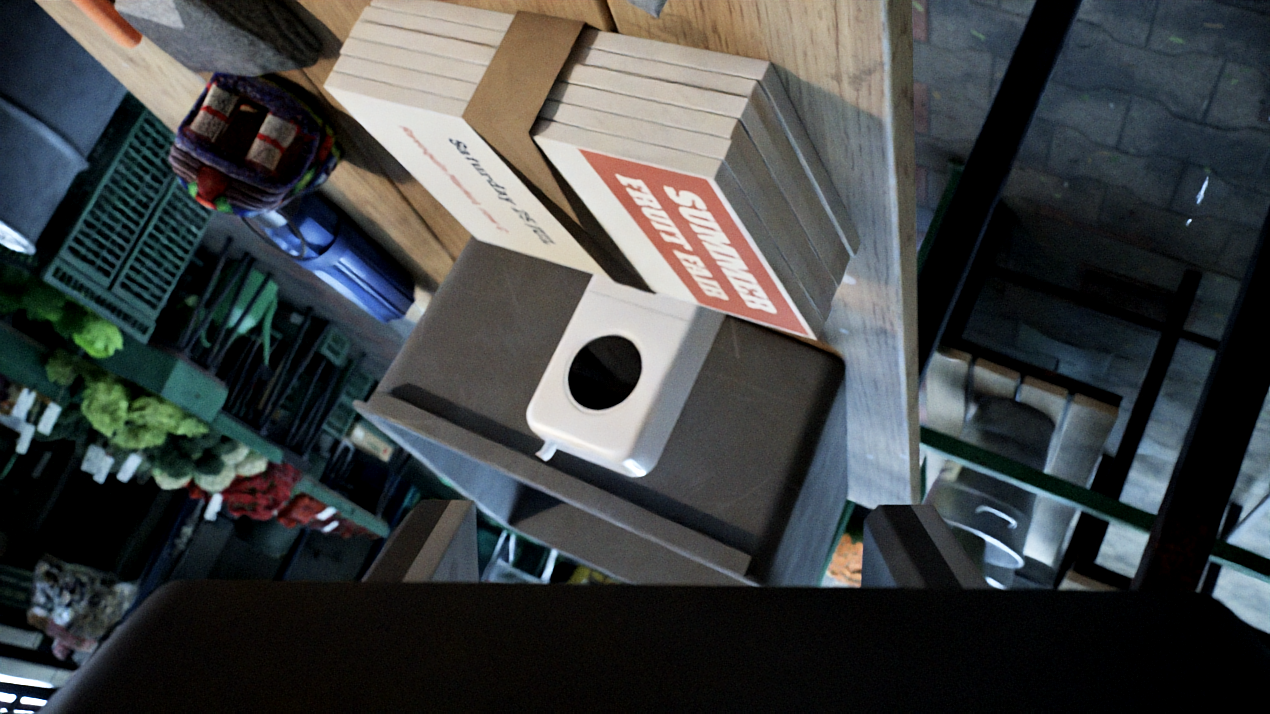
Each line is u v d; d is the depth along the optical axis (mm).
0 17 2791
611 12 548
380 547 14435
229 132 825
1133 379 2818
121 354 5900
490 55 573
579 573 14551
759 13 486
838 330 773
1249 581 3790
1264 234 1639
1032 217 2347
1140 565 1559
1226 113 1817
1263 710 95
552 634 106
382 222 1025
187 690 98
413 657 103
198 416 6097
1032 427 2305
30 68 2815
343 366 7835
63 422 6402
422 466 12218
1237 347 1581
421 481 13880
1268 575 1977
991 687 98
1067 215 2288
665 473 801
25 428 6315
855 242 631
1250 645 104
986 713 95
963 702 96
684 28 522
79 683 101
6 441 11514
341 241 1036
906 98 524
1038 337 2839
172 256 4664
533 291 857
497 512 1154
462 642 105
